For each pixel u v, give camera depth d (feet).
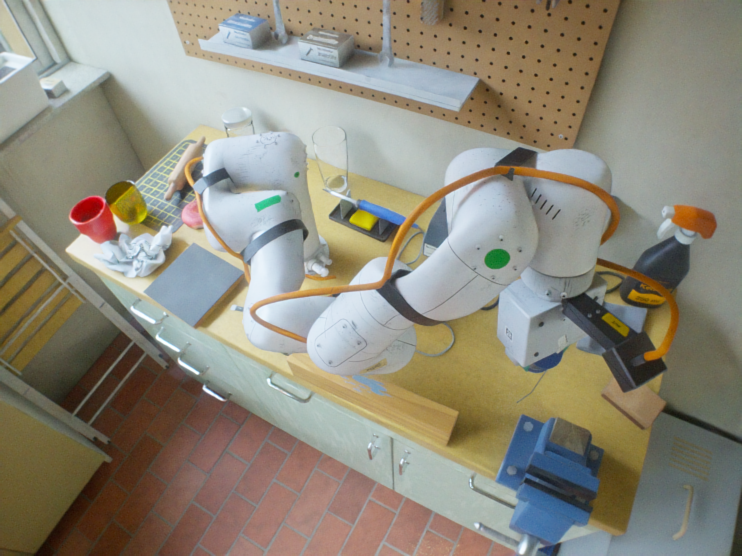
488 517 3.595
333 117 3.433
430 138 3.141
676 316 1.272
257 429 5.433
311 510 4.877
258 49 2.835
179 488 5.052
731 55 1.836
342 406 2.778
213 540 4.719
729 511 3.461
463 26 2.337
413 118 3.080
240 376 3.949
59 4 3.915
